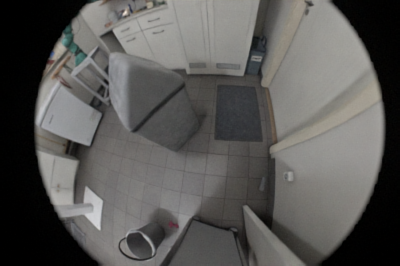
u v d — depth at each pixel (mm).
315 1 246
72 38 440
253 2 517
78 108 835
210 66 1242
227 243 474
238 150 977
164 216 770
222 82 1315
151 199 833
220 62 1169
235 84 1291
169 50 1117
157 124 546
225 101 1188
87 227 615
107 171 941
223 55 1073
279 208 609
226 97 1210
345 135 248
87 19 671
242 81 1308
